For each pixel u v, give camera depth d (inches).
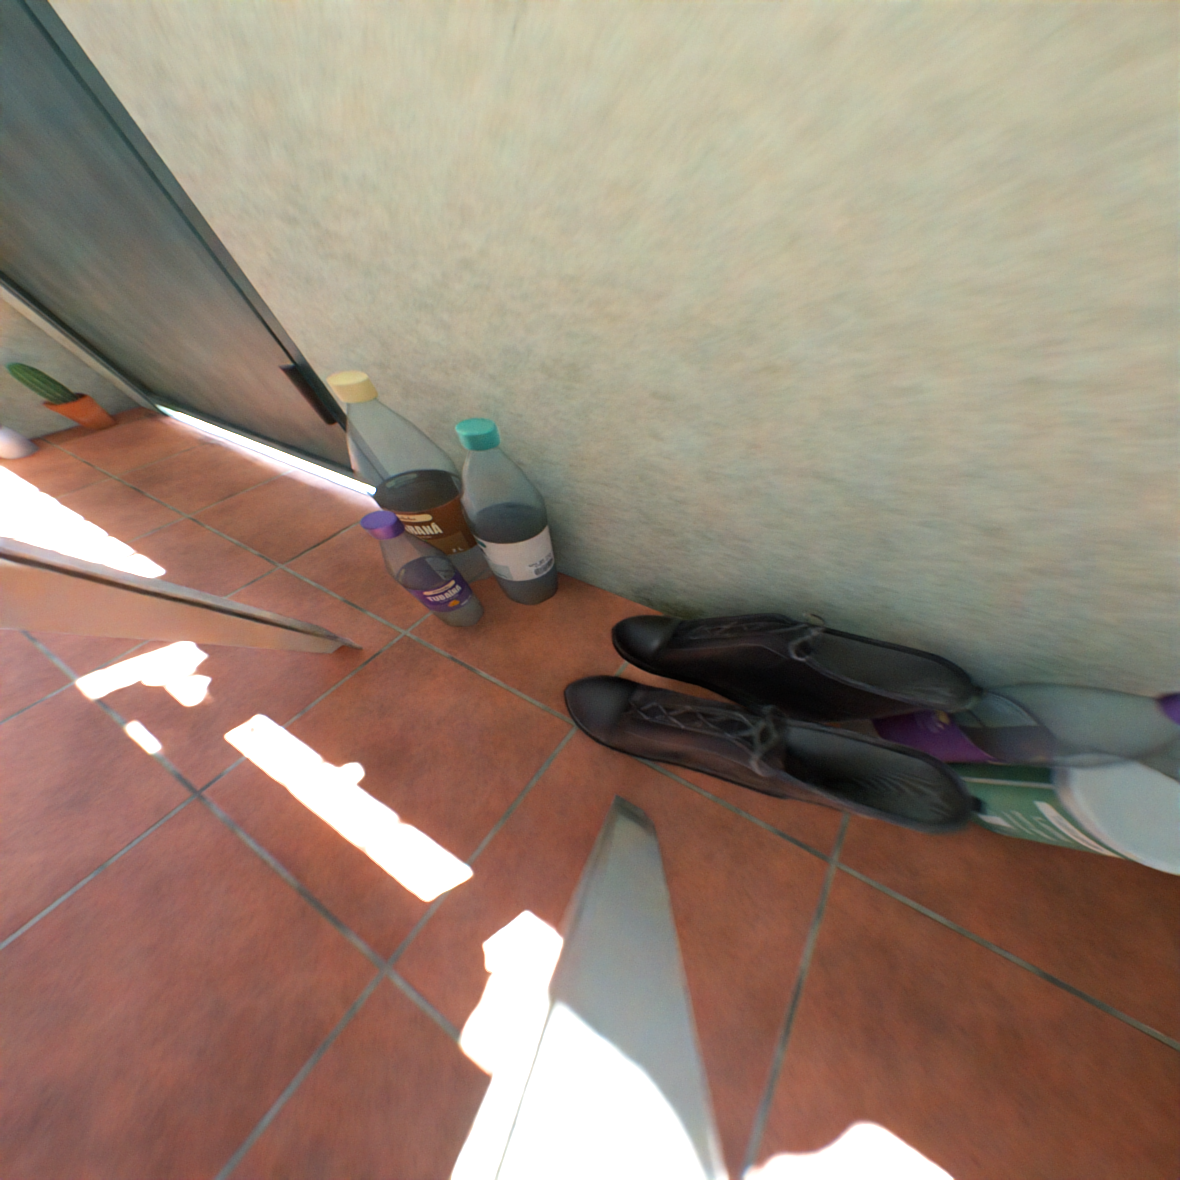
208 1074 10.14
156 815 14.11
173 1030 10.65
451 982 11.23
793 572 12.27
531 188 6.73
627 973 4.04
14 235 19.00
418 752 15.52
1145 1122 9.55
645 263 6.88
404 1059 10.29
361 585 21.50
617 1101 2.63
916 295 5.61
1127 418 5.67
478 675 17.78
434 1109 9.75
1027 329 5.38
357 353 13.28
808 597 13.02
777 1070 10.12
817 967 11.39
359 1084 10.02
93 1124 9.63
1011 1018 10.70
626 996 3.69
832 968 11.37
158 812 14.17
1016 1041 10.42
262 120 7.94
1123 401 5.54
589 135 5.80
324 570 22.29
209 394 25.69
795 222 5.55
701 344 7.62
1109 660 9.45
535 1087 2.54
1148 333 4.91
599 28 4.90
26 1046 10.48
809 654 10.63
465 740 15.83
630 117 5.44
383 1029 10.64
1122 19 3.48
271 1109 9.76
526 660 18.28
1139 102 3.74
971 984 11.14
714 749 9.54
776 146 5.04
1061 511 7.13
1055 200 4.41
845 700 11.37
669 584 16.99
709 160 5.43
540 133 6.04
